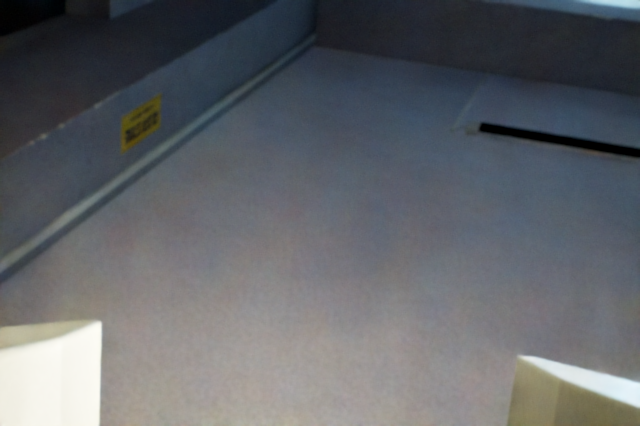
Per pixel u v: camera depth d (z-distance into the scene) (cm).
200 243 322.7
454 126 439.9
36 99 324.3
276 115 437.9
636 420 6.8
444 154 411.9
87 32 398.7
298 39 513.1
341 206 357.4
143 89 354.3
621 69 505.0
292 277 307.4
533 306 303.3
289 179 375.5
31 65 355.4
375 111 453.4
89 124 321.9
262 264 313.3
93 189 332.4
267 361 264.9
